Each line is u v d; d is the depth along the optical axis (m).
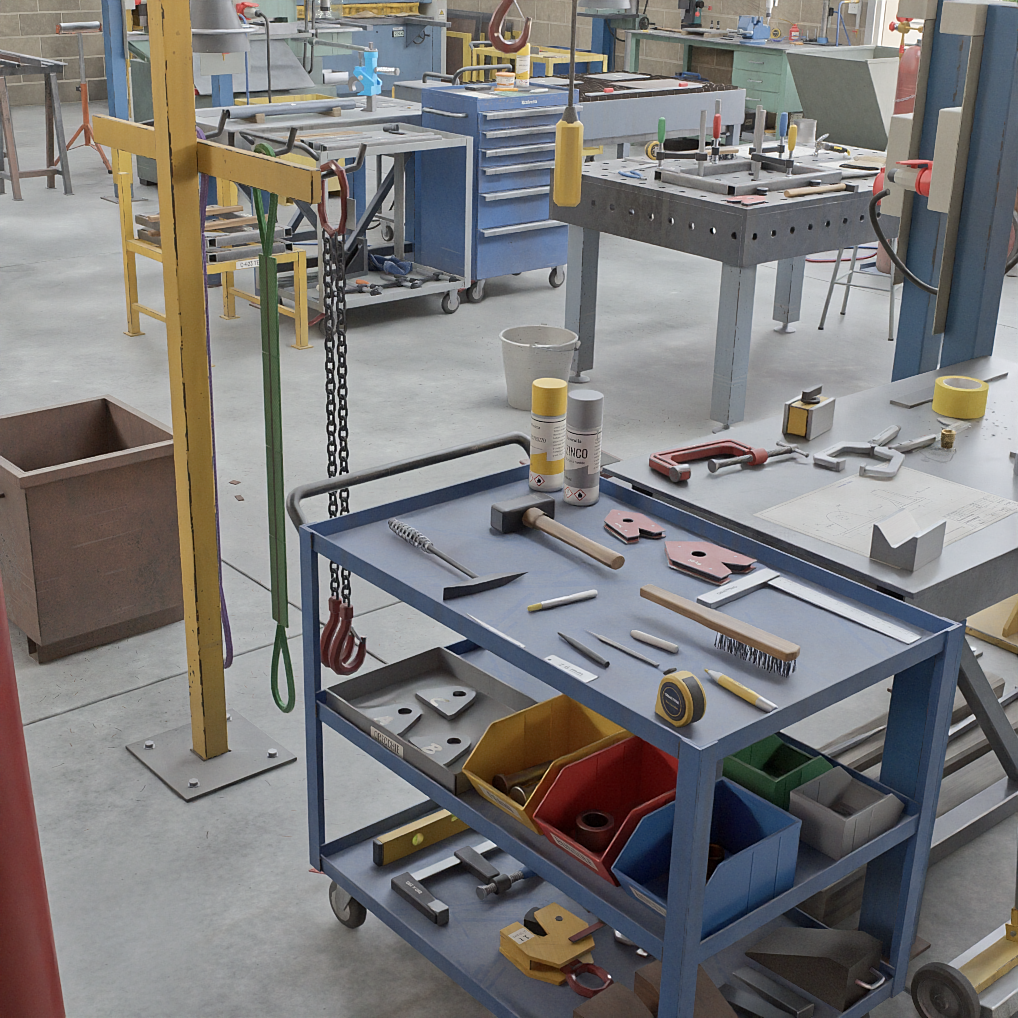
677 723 1.999
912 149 3.928
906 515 2.479
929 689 2.546
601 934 2.620
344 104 7.055
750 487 2.731
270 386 3.022
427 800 2.947
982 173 3.432
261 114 6.754
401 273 7.126
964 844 2.847
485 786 2.345
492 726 2.401
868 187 5.539
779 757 2.528
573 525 2.646
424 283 6.998
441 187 7.132
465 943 2.588
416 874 2.743
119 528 3.752
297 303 6.346
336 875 2.738
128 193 6.318
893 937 2.497
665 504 2.672
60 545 3.658
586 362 6.024
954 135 3.453
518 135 6.986
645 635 2.231
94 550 3.724
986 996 2.580
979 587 2.542
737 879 2.100
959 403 3.123
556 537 2.548
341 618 3.011
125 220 6.347
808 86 10.203
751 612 2.338
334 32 10.086
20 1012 0.970
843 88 9.976
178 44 2.773
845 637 2.265
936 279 4.025
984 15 3.331
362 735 2.548
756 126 5.647
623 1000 2.331
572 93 3.777
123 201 6.315
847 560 2.436
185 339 2.975
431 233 7.273
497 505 2.604
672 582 2.434
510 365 5.661
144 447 3.719
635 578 2.445
